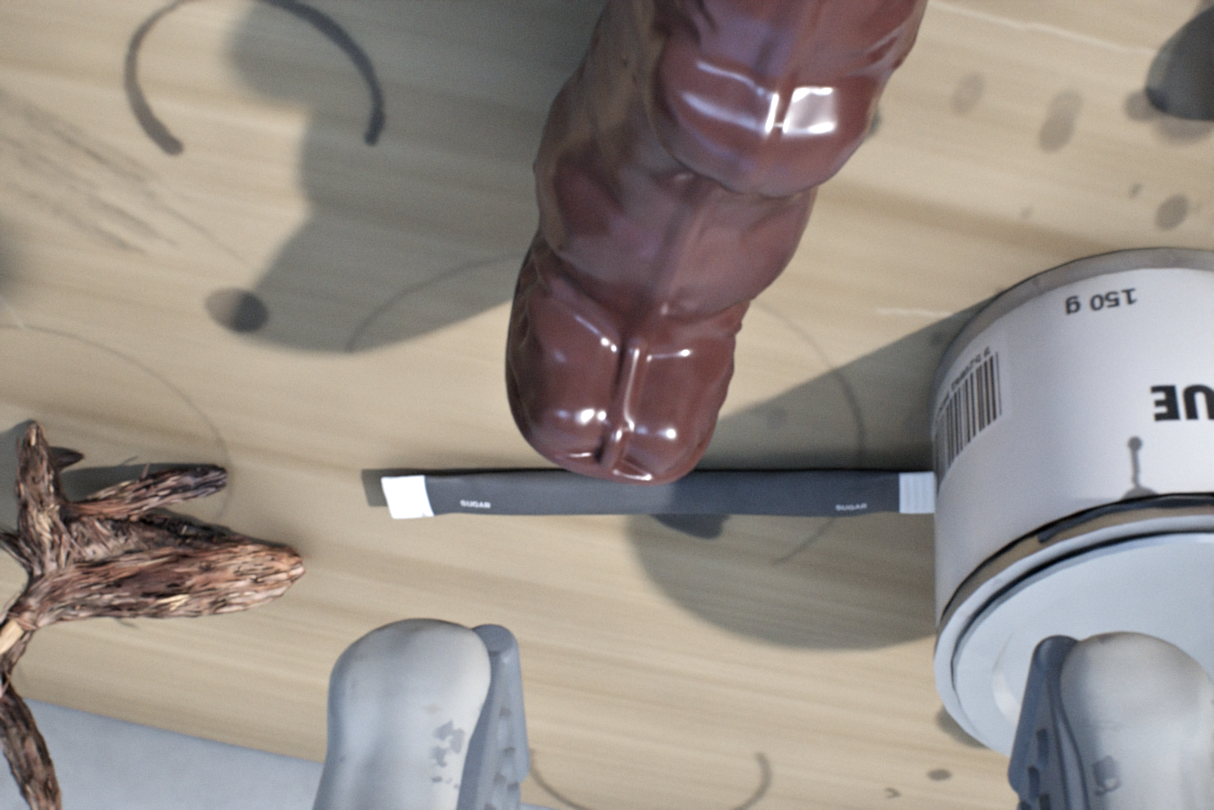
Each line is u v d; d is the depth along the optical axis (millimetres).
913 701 420
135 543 365
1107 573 277
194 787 462
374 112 300
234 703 452
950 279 317
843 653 408
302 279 333
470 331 339
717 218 232
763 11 191
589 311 256
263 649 431
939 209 305
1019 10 272
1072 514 278
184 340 349
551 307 259
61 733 463
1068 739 121
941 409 327
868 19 193
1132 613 289
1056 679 125
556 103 250
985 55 279
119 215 325
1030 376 301
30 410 371
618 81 218
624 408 256
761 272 246
